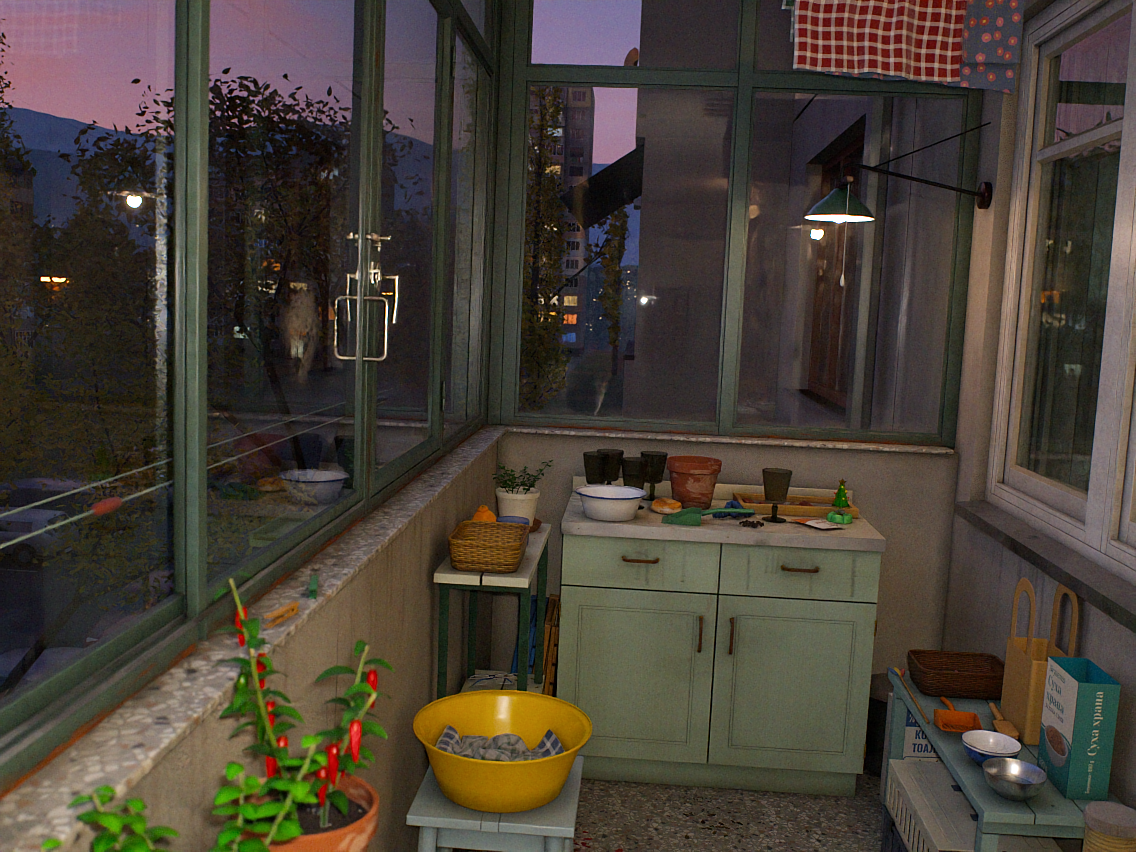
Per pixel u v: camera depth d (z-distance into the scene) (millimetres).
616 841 2744
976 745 2302
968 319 3303
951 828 2337
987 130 3195
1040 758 2239
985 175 3197
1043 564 2490
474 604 2874
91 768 888
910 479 3359
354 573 1579
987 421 3173
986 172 3189
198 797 1110
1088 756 2087
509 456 3449
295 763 779
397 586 2040
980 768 2233
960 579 3253
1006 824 2064
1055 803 2079
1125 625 2057
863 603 2919
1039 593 2617
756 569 2930
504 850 1980
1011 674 2477
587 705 3011
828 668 2946
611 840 2748
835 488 3380
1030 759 2287
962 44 2311
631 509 2977
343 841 940
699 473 3149
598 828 2809
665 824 2846
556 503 3455
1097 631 2278
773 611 2940
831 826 2867
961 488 3291
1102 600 2165
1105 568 2353
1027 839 2292
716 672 2972
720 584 2942
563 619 2988
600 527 2932
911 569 3391
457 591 2770
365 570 1784
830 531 2954
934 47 2281
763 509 3161
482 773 1936
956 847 2252
